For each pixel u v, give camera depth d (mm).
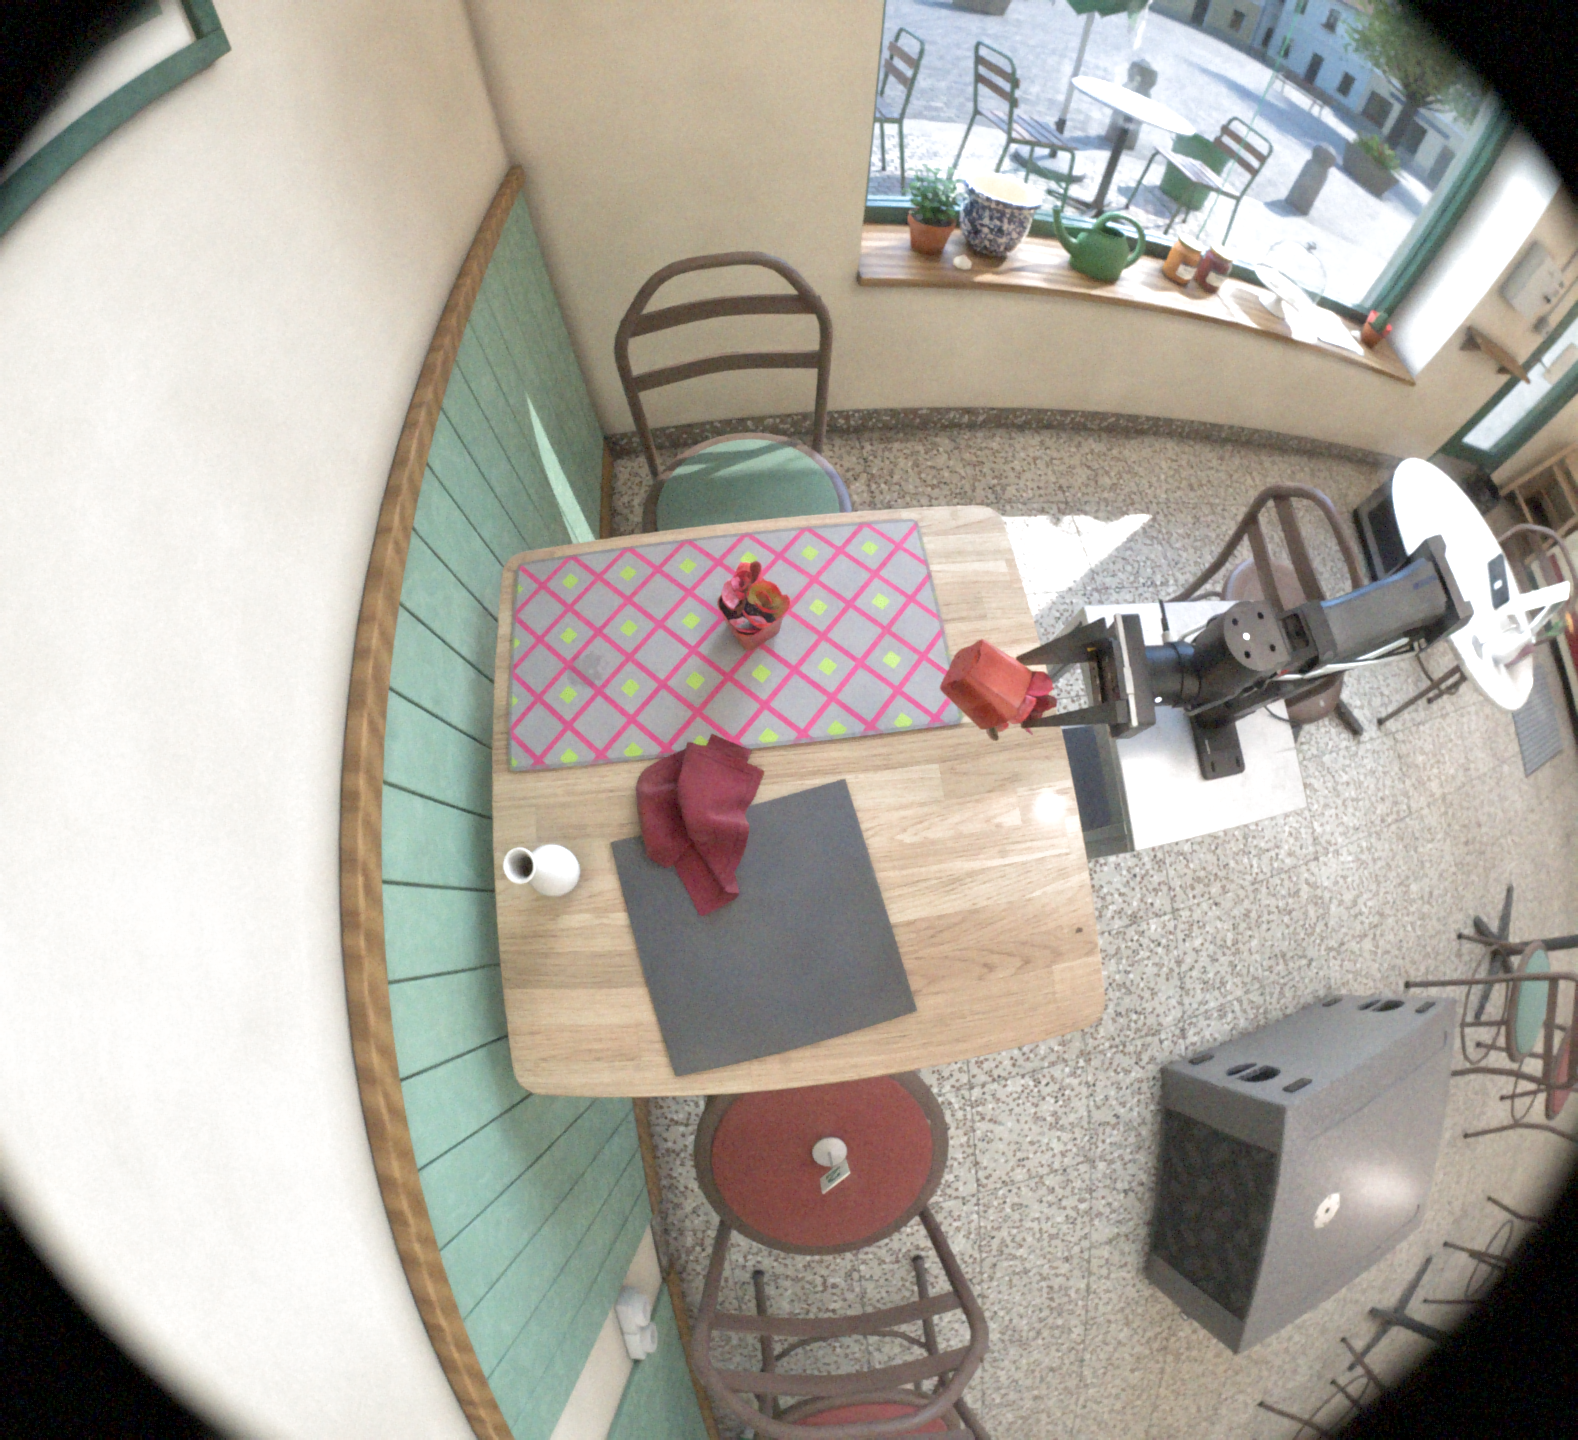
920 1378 400
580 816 665
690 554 767
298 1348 146
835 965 609
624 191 944
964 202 1136
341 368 449
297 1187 246
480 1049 574
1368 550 1632
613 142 831
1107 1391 772
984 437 1758
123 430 204
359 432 494
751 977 605
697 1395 797
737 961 611
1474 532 844
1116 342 1408
